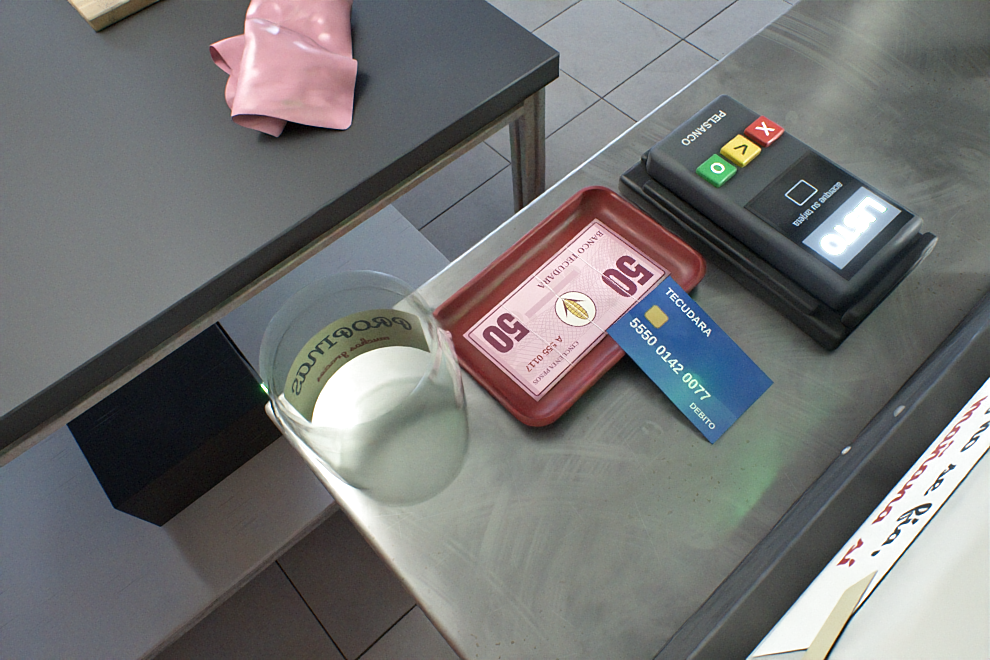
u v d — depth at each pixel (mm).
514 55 652
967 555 152
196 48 685
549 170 1650
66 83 671
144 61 680
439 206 1616
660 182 426
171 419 1004
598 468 362
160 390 1027
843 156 452
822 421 367
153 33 700
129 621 996
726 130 416
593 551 342
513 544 345
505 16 680
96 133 635
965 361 271
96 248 570
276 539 1040
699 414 367
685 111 480
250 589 1225
